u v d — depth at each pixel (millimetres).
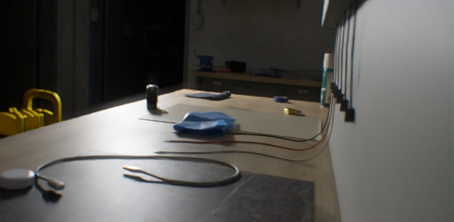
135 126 981
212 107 1362
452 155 134
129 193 546
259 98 1739
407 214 189
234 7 3867
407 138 204
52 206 485
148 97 1243
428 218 155
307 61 3759
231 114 1245
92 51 4303
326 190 618
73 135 848
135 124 1005
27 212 461
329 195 597
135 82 5351
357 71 467
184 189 574
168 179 600
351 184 431
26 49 4058
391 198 229
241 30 3877
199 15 3929
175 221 470
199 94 1681
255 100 1659
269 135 973
